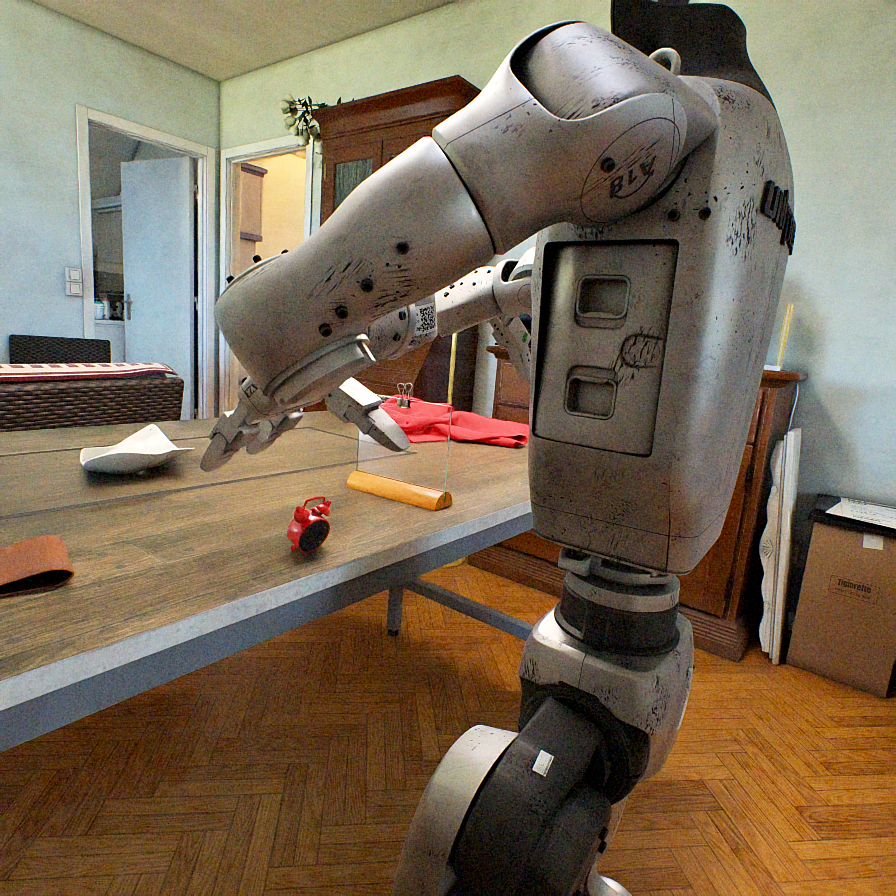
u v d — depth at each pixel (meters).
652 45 0.384
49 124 3.250
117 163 4.738
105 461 0.744
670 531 0.356
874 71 1.866
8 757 1.266
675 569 0.367
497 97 0.265
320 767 1.310
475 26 2.727
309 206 3.527
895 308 1.894
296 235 6.443
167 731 1.383
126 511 0.657
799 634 1.894
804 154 2.001
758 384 0.426
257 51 3.457
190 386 4.285
